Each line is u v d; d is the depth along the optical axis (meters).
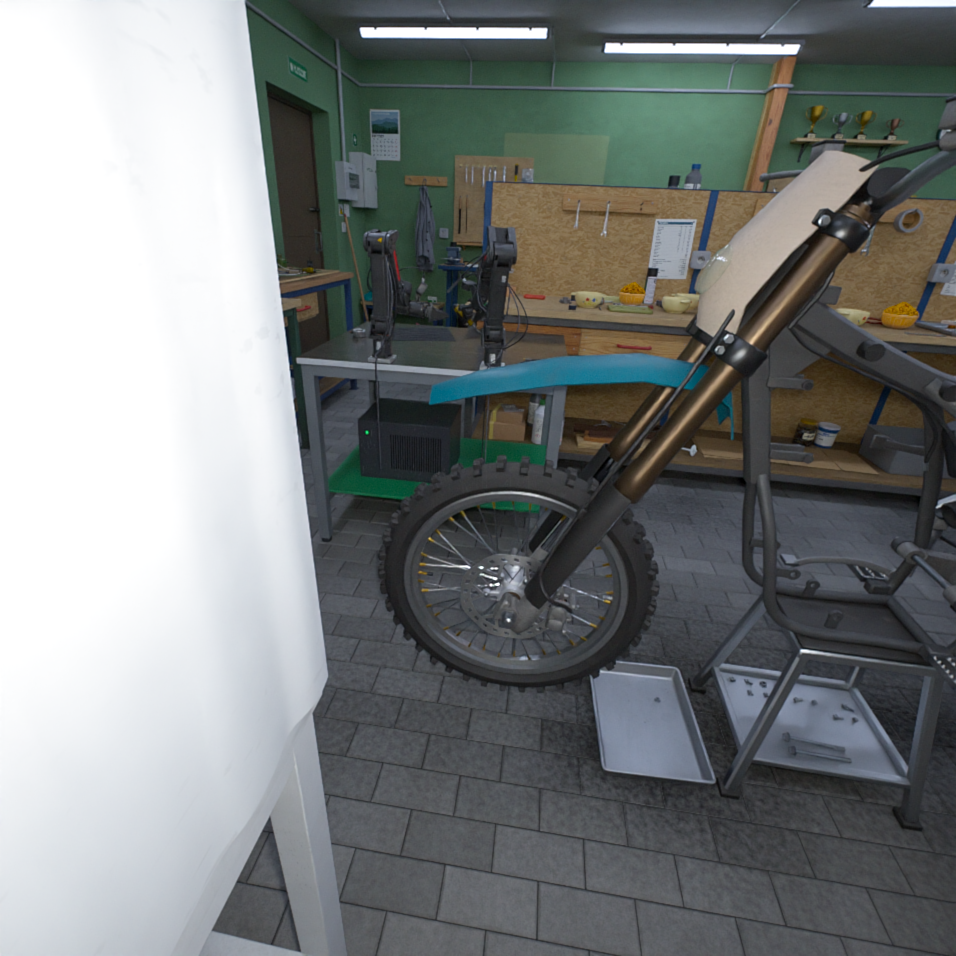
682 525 2.404
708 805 1.224
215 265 0.313
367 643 1.644
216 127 0.296
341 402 3.799
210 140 0.294
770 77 4.408
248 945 0.769
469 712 1.430
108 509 0.256
